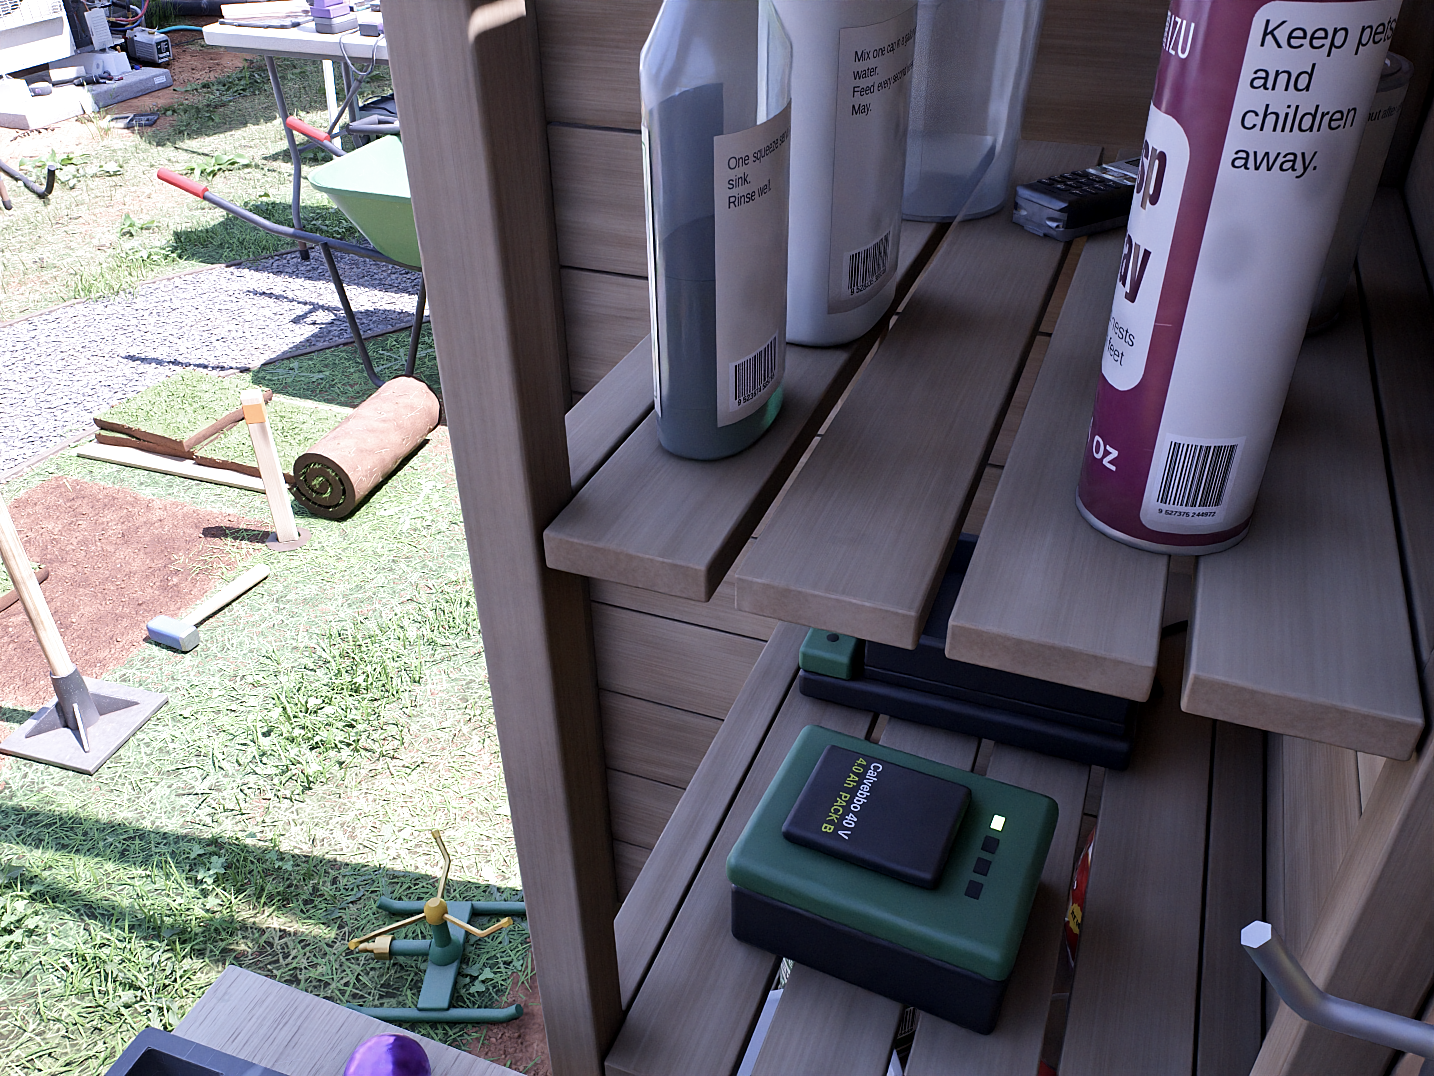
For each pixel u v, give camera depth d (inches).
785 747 34.05
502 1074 24.12
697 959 28.17
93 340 137.64
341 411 120.79
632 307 46.04
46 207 177.20
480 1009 63.55
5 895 71.13
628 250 44.74
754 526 19.03
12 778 79.18
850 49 19.98
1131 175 29.02
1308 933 24.54
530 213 15.98
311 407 119.07
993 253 27.39
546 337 17.11
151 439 113.02
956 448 19.94
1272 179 14.12
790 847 27.15
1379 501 18.43
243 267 155.88
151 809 76.75
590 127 42.84
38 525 104.91
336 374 128.92
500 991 65.27
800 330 22.99
